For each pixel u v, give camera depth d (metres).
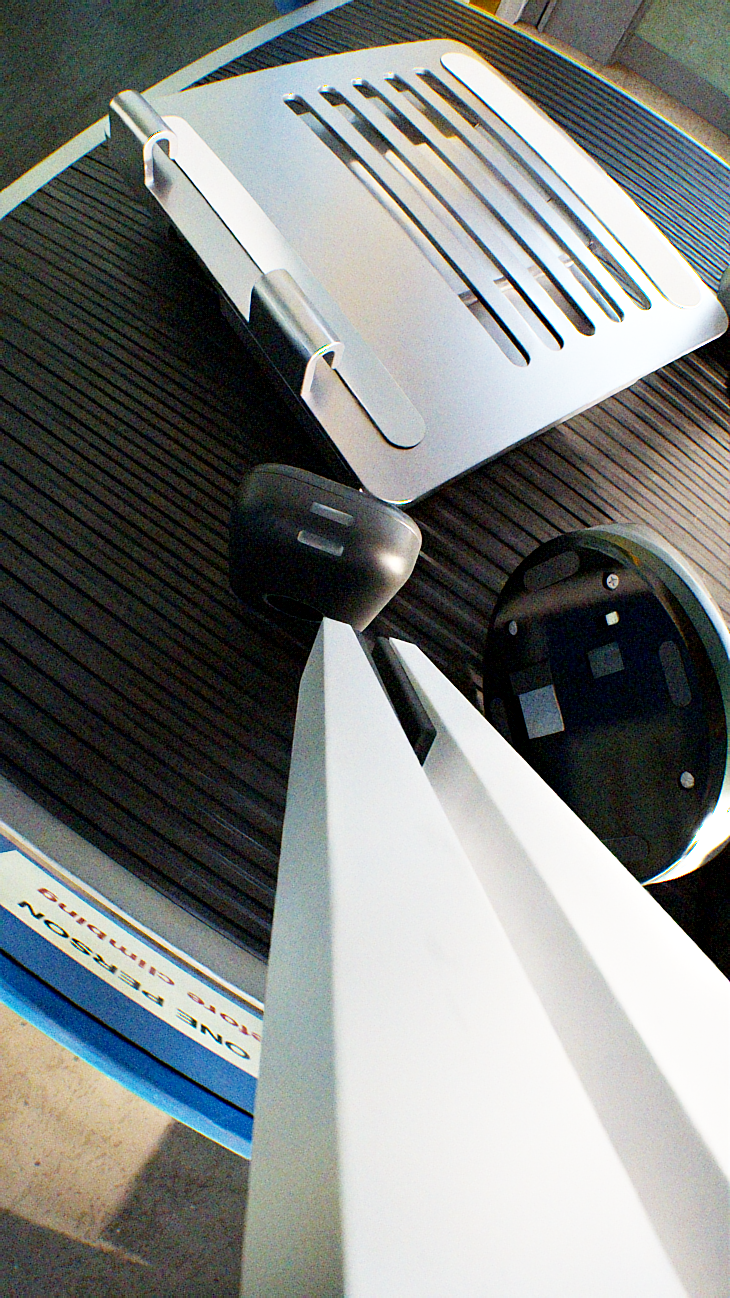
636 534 0.181
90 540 0.197
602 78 0.306
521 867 0.060
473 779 0.074
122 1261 0.736
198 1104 0.096
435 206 0.212
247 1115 0.103
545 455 0.234
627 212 0.219
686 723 0.155
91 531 0.198
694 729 0.154
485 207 0.217
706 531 0.242
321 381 0.179
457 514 0.222
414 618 0.212
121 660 0.192
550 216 0.211
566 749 0.181
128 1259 0.738
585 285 0.234
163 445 0.208
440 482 0.180
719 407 0.257
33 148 0.342
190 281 0.222
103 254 0.218
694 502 0.243
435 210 0.212
